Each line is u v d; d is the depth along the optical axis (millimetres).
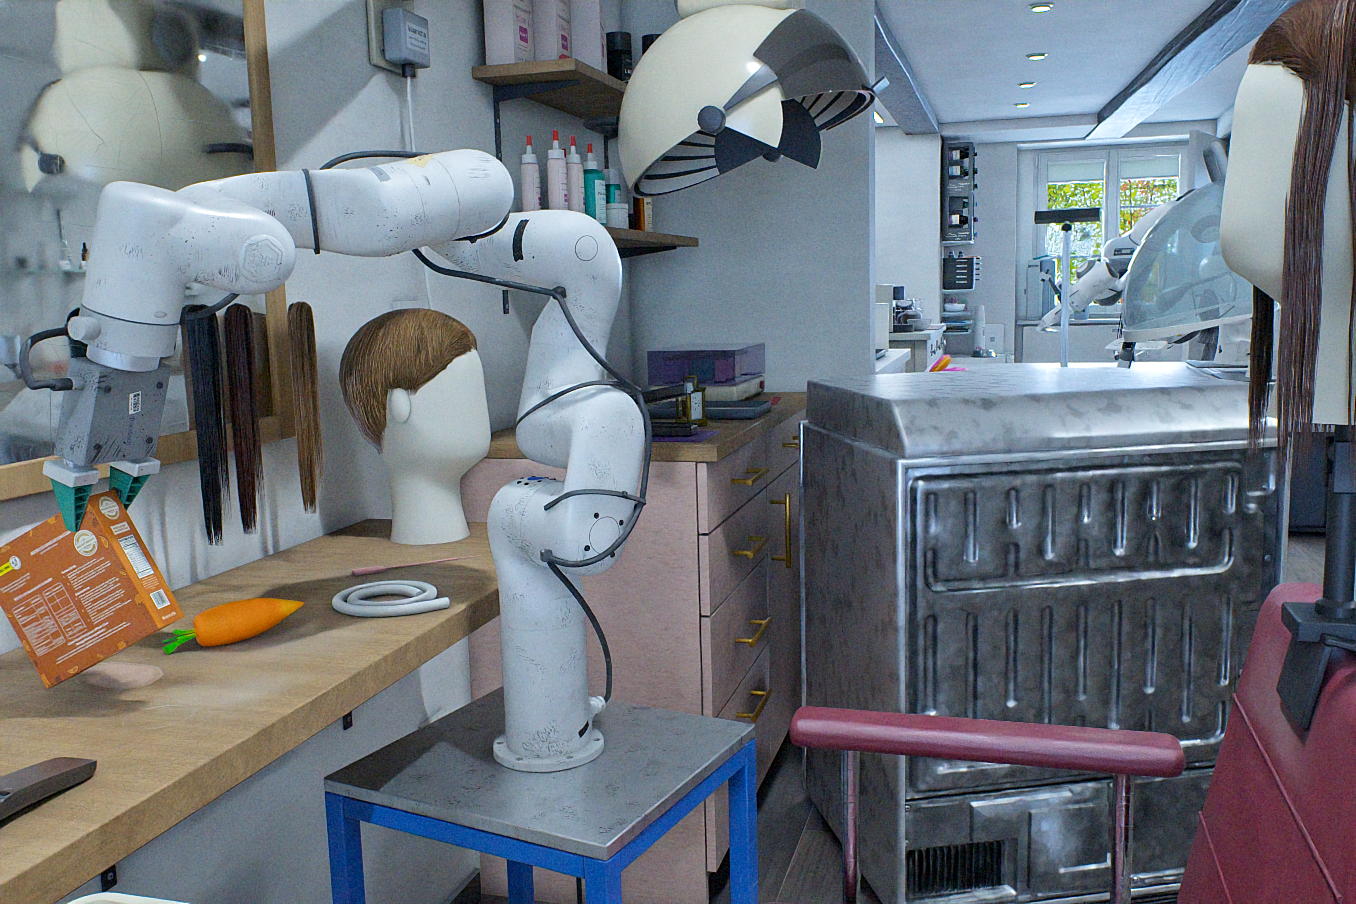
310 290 1701
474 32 2200
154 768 886
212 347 1339
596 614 2126
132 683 1083
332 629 1244
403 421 1608
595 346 1264
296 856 1687
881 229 7796
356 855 1276
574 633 1273
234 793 1550
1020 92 6435
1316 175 826
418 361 1592
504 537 1253
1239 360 4081
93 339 934
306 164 1687
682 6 1721
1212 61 5161
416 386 1601
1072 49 5258
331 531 1762
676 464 2041
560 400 1218
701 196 3015
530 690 1264
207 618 1179
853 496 2171
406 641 1194
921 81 5995
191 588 1437
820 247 2949
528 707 1267
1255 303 966
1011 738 1274
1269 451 2095
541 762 1261
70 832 783
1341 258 845
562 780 1237
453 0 2117
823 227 2939
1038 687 2051
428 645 1236
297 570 1517
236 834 1555
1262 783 998
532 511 1217
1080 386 2157
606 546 1200
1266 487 2102
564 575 1210
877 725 1318
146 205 913
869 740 1312
